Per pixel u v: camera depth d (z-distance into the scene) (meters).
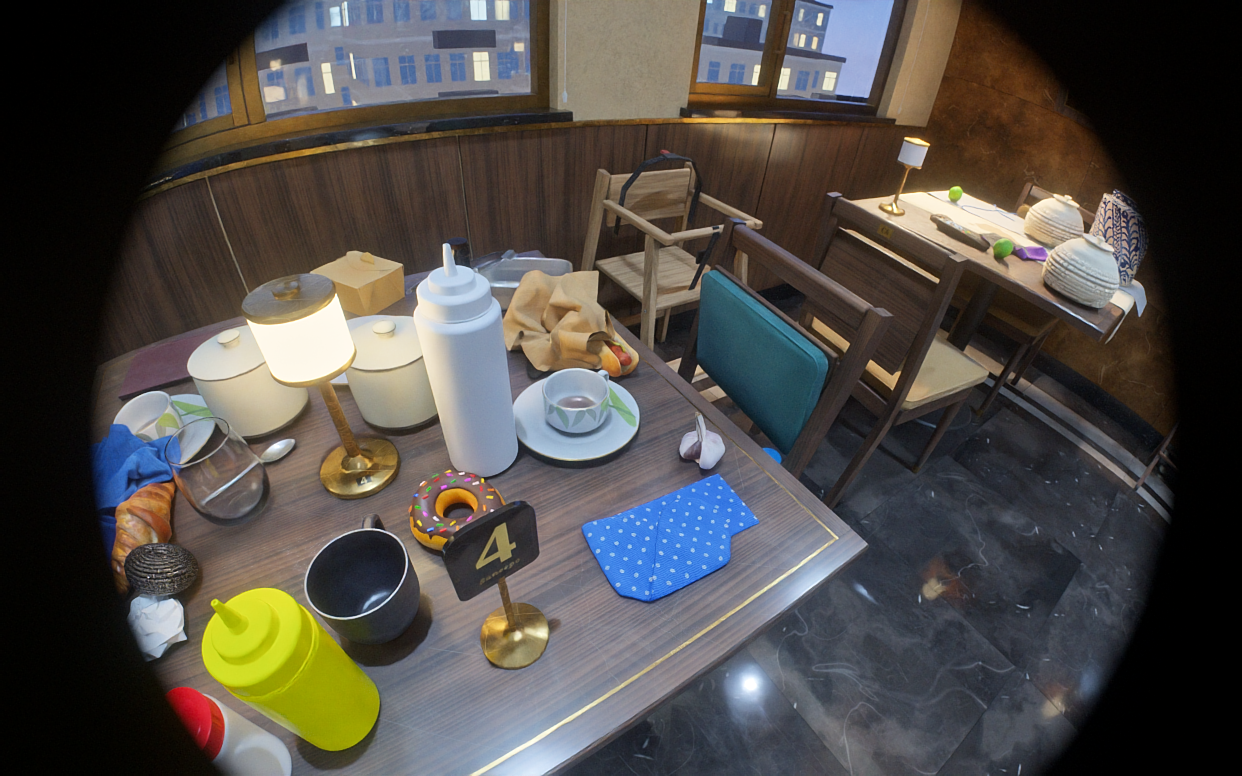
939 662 1.163
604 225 1.683
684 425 0.664
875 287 1.171
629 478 0.584
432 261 1.415
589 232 1.542
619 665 0.419
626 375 0.739
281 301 0.382
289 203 1.098
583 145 1.455
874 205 1.593
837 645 1.191
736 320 0.910
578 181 1.523
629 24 1.298
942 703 1.082
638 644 0.435
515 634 0.418
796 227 2.290
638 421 0.635
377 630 0.366
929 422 1.883
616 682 0.408
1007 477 1.702
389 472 0.545
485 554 0.321
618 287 1.895
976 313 1.697
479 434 0.512
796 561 0.515
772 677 1.122
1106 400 2.071
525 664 0.408
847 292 0.745
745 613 0.466
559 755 0.360
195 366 0.505
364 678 0.353
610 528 0.519
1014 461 1.774
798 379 0.803
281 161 1.031
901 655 1.176
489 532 0.310
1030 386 2.199
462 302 0.415
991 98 2.057
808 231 2.362
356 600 0.424
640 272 1.578
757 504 0.570
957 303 1.891
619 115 1.469
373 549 0.418
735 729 1.028
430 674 0.397
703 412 0.688
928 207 1.675
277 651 0.251
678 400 0.704
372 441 0.576
